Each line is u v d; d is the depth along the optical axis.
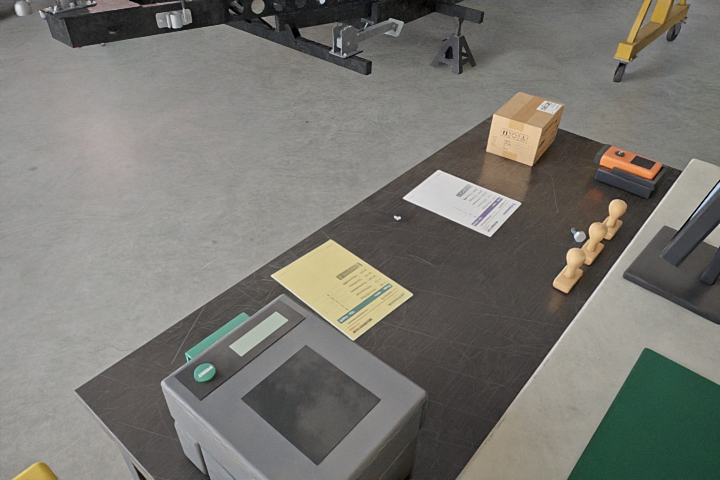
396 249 1.038
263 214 2.641
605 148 1.248
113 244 2.437
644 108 3.681
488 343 0.864
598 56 4.416
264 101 3.607
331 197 2.768
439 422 0.752
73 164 2.943
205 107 3.515
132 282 2.253
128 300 2.174
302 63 4.133
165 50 4.263
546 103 1.326
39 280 2.248
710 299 0.821
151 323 2.083
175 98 3.606
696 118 3.584
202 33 4.583
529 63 4.258
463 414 0.763
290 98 3.653
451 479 0.690
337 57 3.107
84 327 2.059
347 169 2.979
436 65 4.130
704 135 3.401
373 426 0.561
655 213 1.015
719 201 0.656
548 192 1.203
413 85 3.872
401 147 3.182
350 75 3.980
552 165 1.293
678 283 0.847
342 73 4.005
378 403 0.583
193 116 3.414
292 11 3.325
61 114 3.387
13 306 2.132
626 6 5.534
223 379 0.600
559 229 1.100
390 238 1.063
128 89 3.693
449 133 3.331
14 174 2.852
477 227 1.095
